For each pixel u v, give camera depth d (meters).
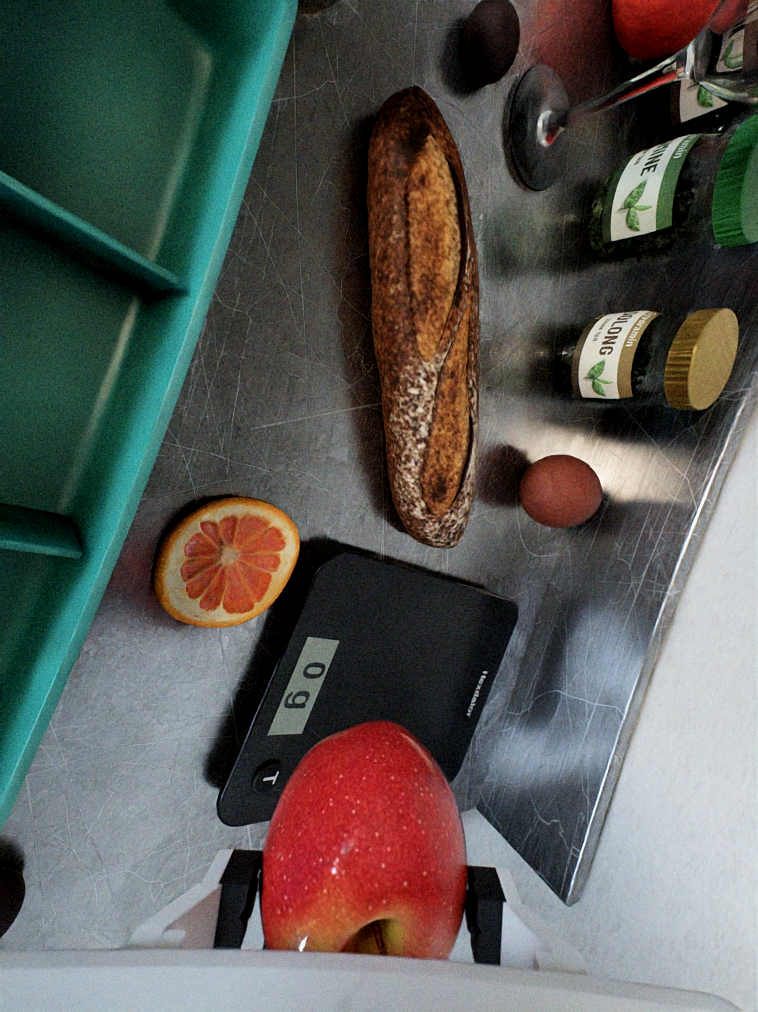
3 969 0.118
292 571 0.273
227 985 0.116
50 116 0.176
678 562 0.384
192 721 0.266
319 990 0.116
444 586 0.341
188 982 0.116
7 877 0.223
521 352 0.355
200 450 0.232
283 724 0.282
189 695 0.261
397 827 0.151
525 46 0.292
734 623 0.385
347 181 0.245
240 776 0.273
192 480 0.233
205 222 0.173
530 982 0.124
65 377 0.193
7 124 0.171
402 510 0.297
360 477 0.293
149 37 0.187
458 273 0.247
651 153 0.323
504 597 0.393
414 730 0.360
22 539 0.161
